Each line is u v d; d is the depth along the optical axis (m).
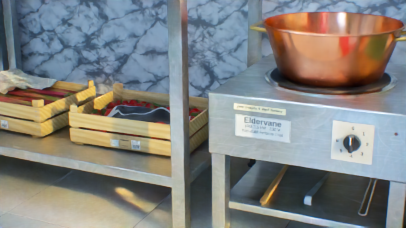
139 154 1.837
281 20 1.807
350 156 1.482
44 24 2.561
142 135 1.832
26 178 2.175
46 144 1.930
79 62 2.538
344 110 1.458
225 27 2.211
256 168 1.926
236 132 1.599
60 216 1.892
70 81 2.586
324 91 1.564
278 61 1.664
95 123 1.878
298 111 1.509
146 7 2.328
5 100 2.128
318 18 1.851
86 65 2.527
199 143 1.884
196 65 2.305
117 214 1.900
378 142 1.444
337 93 1.552
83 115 1.888
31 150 1.881
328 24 1.848
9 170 2.246
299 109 1.507
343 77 1.562
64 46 2.548
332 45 1.512
